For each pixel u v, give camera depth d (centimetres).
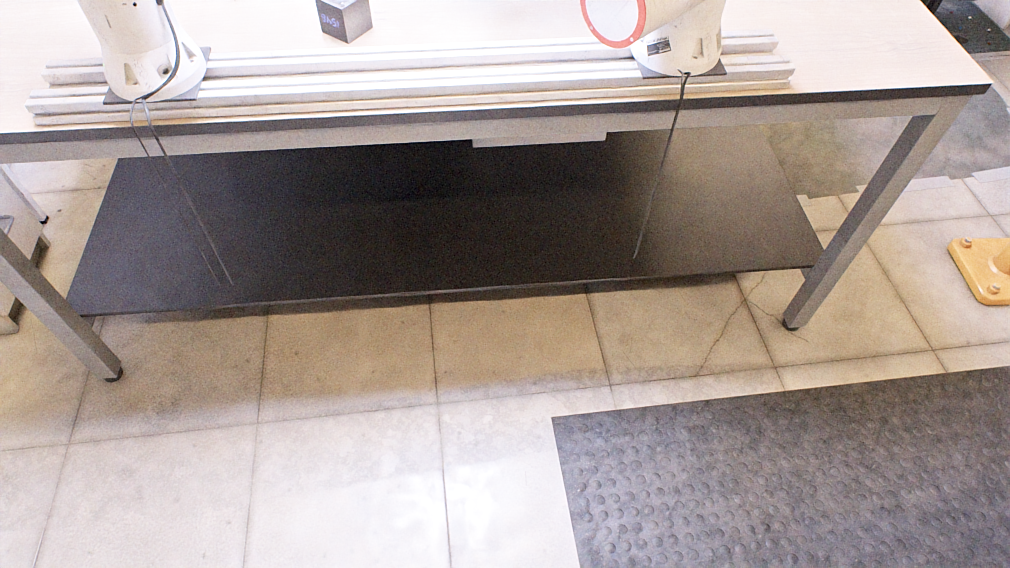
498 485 151.5
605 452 156.2
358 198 174.0
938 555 142.7
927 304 184.0
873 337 177.2
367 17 118.0
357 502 148.8
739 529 145.7
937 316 181.6
